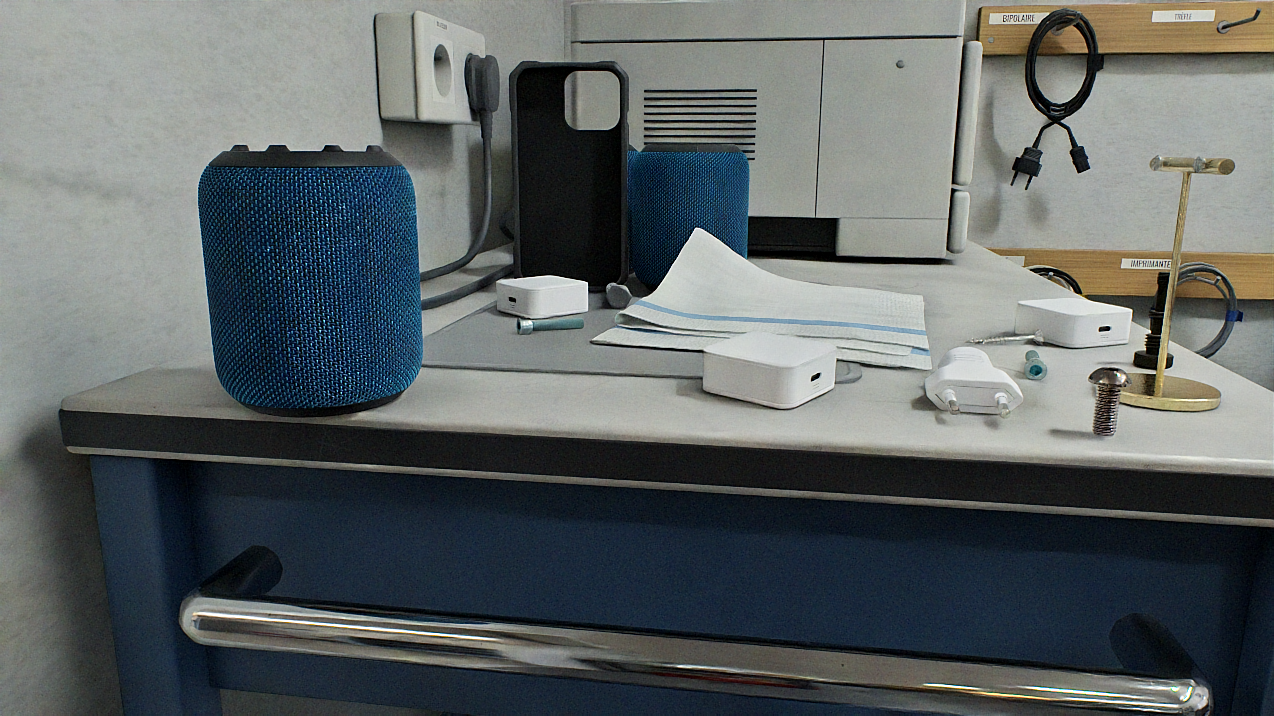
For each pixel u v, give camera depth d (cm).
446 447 34.7
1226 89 116.6
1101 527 34.0
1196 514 30.9
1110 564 34.3
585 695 39.0
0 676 37.8
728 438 32.9
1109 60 117.9
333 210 32.3
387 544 38.9
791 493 33.0
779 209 81.6
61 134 39.8
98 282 42.4
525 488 37.3
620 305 56.6
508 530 37.9
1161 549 33.8
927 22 76.2
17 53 37.4
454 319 54.2
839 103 78.8
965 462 31.7
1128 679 28.4
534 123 61.3
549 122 61.3
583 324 50.4
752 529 36.2
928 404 36.7
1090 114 119.7
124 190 43.8
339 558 39.4
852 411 35.7
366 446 35.2
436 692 40.2
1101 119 119.6
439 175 83.8
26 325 38.4
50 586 40.3
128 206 44.1
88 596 42.5
